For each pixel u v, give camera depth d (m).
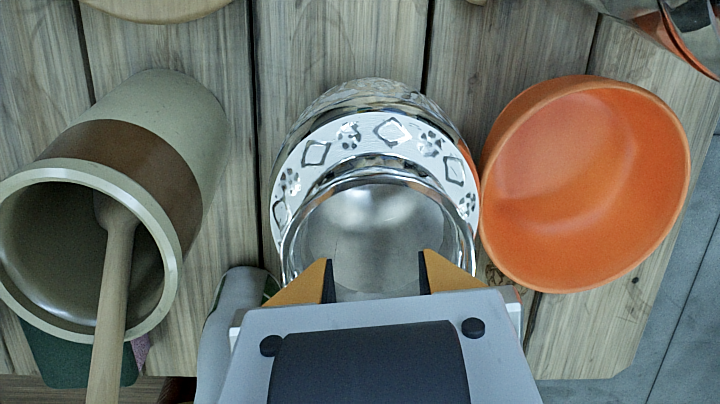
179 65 0.291
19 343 0.367
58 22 0.276
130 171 0.203
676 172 0.289
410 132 0.228
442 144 0.233
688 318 1.601
